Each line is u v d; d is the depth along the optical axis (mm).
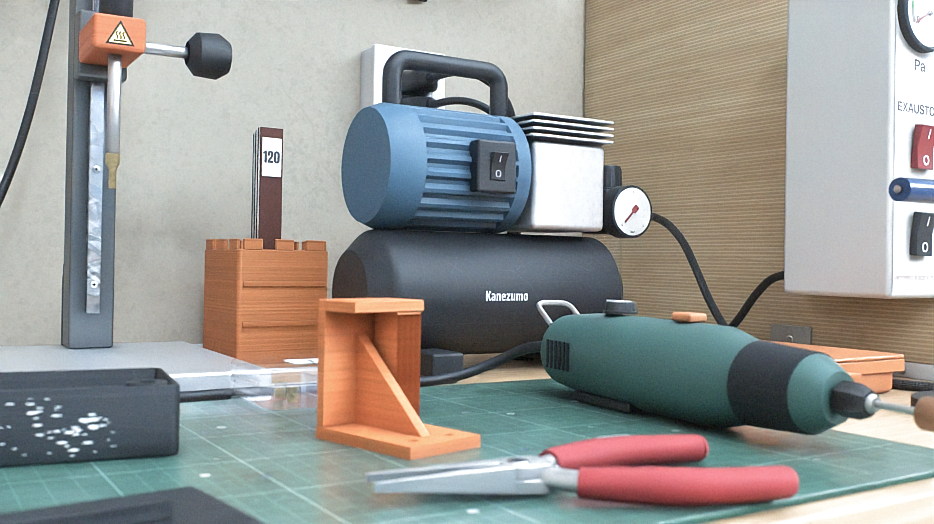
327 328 394
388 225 628
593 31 989
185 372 516
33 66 721
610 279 692
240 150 808
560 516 279
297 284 706
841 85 652
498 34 948
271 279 695
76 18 618
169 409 351
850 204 644
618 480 289
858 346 706
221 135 799
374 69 838
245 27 809
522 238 682
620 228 714
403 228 643
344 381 401
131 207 760
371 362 398
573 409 485
